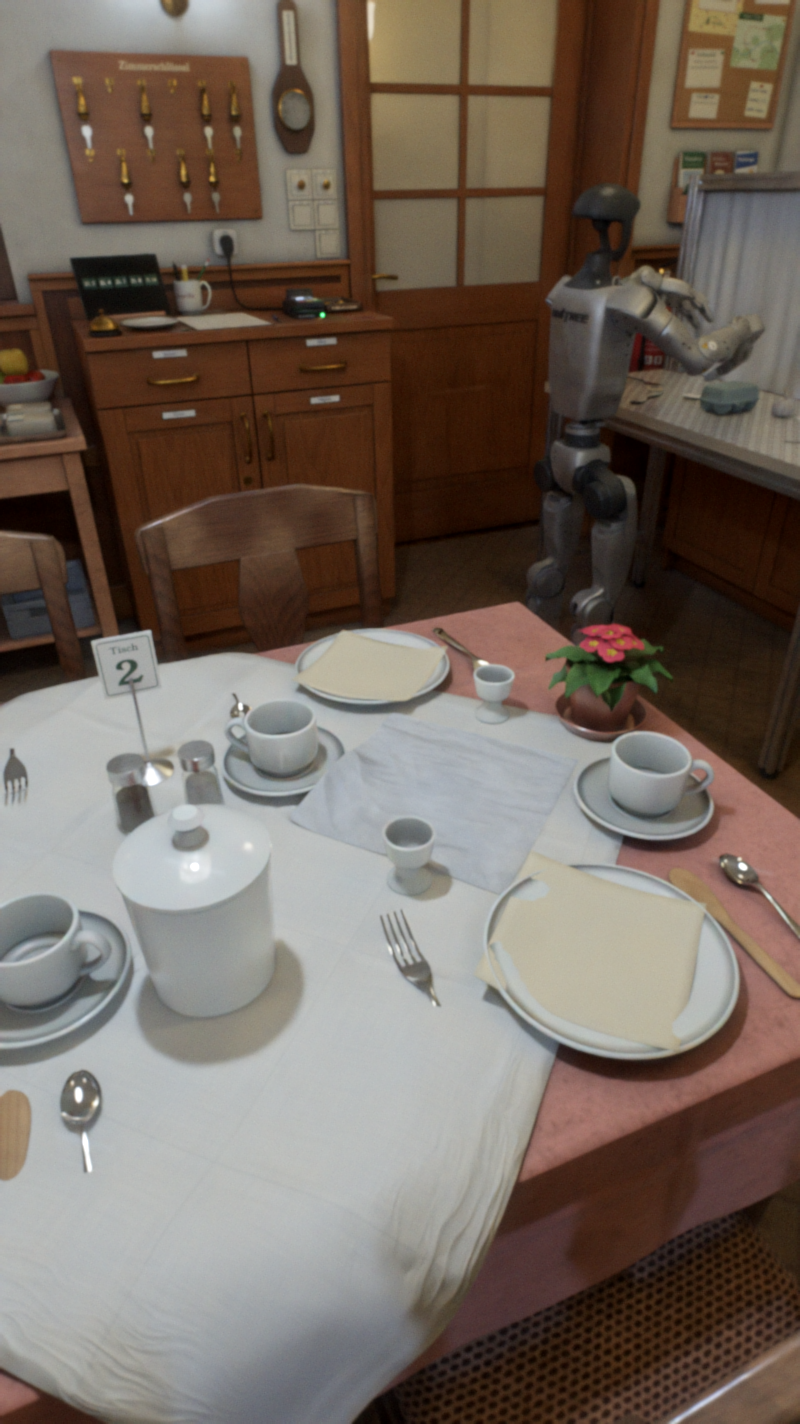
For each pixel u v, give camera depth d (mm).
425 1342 527
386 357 2506
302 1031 657
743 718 2411
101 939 662
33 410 2264
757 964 708
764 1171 697
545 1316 728
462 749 983
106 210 2427
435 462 3525
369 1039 641
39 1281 499
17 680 2670
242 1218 524
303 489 1295
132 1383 466
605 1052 614
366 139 2589
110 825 877
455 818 875
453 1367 701
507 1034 647
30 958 701
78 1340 476
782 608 2784
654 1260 765
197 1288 493
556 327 1977
